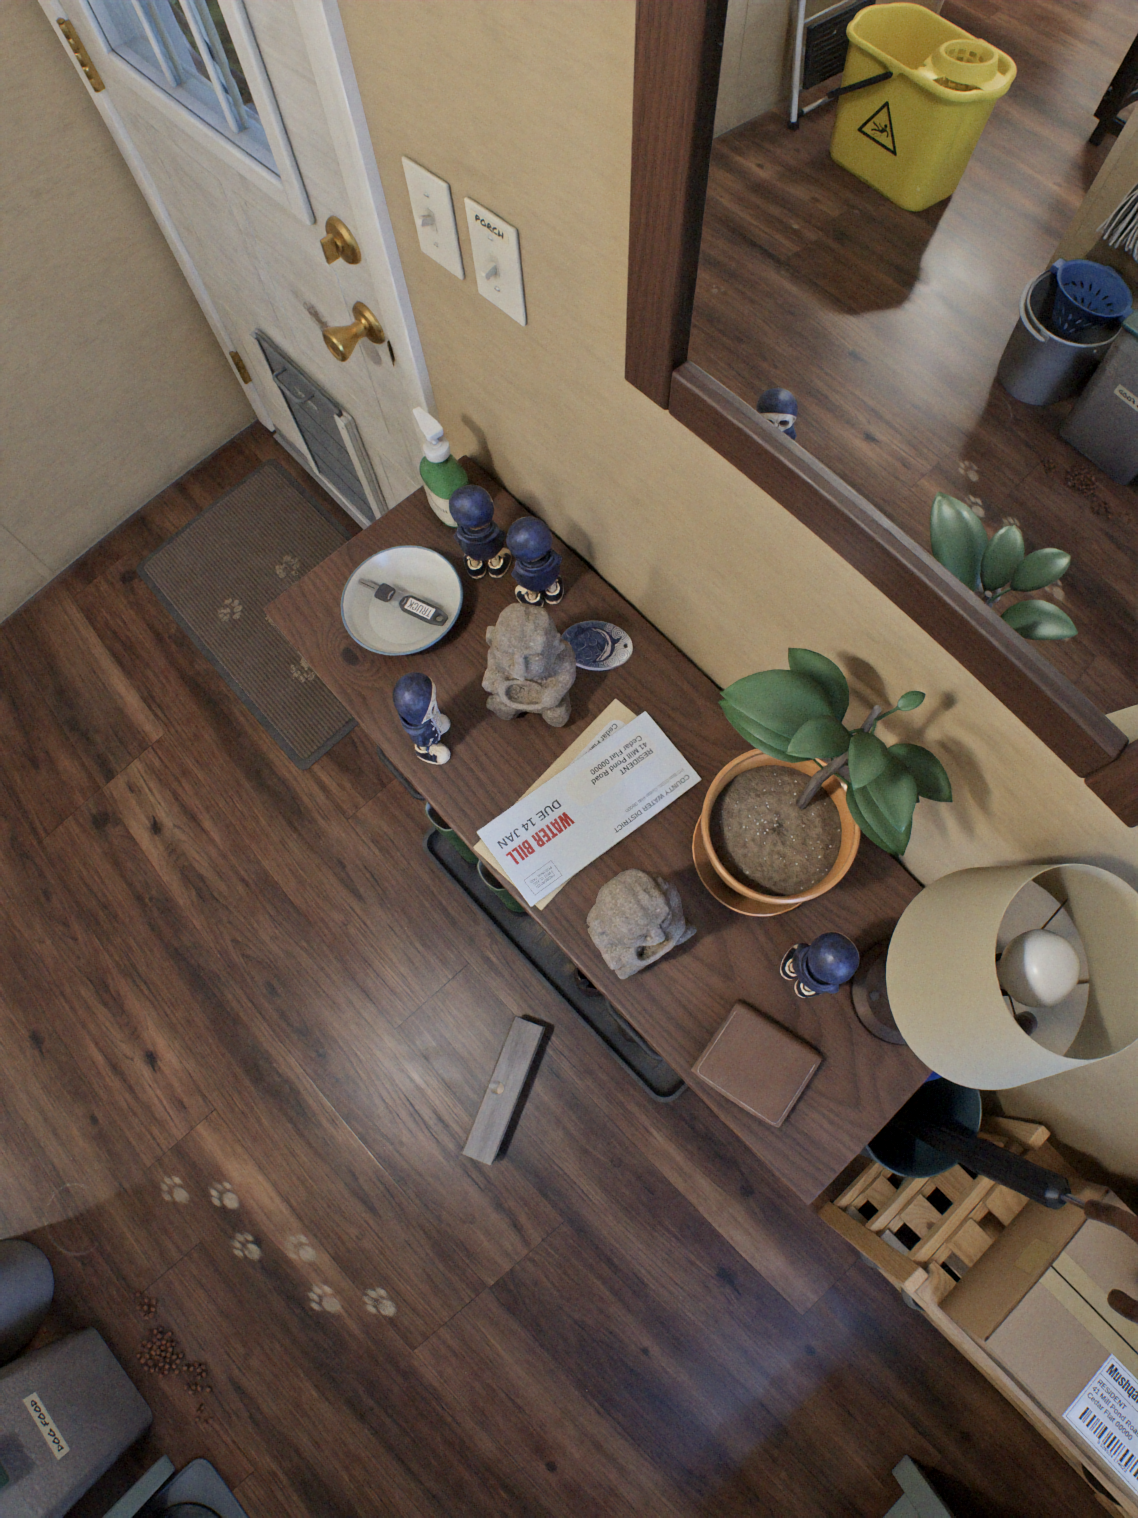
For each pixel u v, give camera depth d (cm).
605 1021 164.8
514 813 95.9
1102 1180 111.3
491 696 97.1
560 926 92.5
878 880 93.6
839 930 91.9
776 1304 147.0
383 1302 147.7
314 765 182.7
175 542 201.2
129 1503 123.8
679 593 93.0
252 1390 141.7
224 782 181.6
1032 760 62.3
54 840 177.5
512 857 94.3
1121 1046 52.6
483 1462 137.8
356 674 102.2
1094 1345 89.4
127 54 104.3
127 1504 123.4
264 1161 156.3
